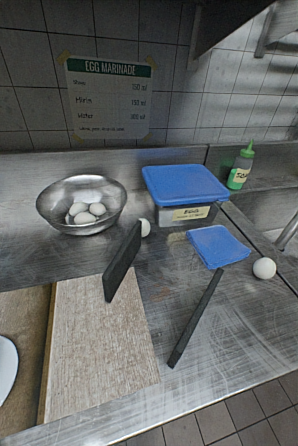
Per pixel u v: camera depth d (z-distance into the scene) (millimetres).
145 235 489
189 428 785
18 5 372
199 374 295
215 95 578
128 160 607
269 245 514
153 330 338
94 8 400
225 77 553
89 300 370
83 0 389
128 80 495
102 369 291
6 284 386
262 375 299
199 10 441
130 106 535
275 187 761
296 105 672
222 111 616
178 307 372
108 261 444
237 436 777
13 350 288
